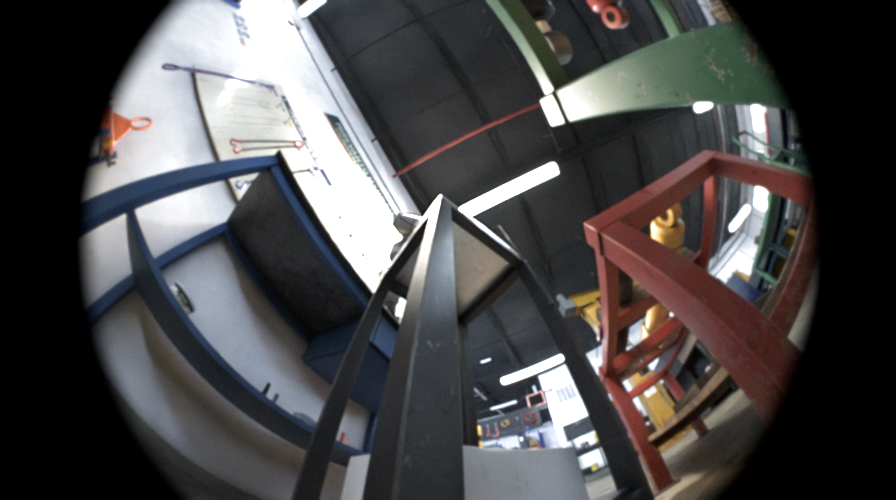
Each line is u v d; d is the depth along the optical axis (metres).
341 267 0.714
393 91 3.321
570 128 3.601
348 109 2.920
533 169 3.658
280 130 1.178
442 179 4.078
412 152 3.849
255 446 0.336
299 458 0.452
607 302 0.449
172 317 0.174
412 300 0.194
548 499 0.103
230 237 0.641
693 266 0.168
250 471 0.241
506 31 2.764
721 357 0.088
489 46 2.933
